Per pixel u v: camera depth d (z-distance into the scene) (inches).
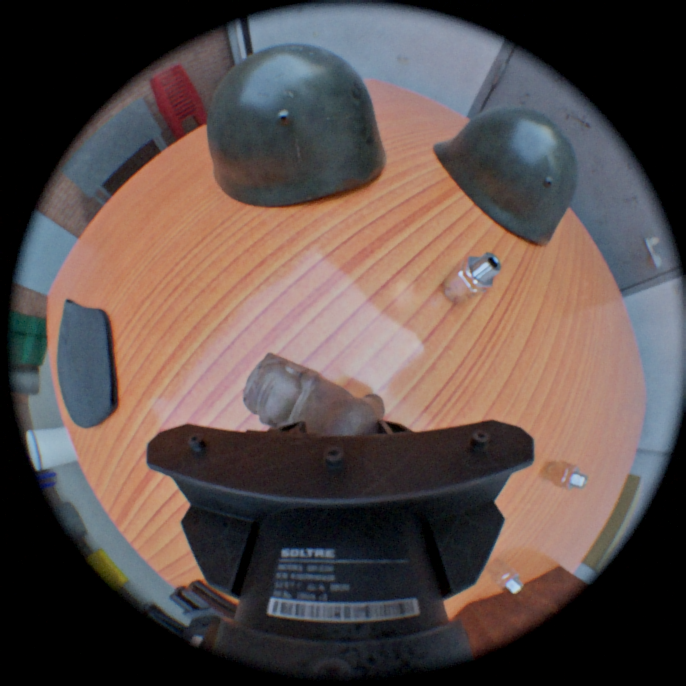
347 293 7.21
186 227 7.26
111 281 6.47
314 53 2.45
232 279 6.98
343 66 3.16
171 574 3.91
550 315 8.02
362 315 7.11
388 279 7.42
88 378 4.93
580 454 6.85
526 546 5.64
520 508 6.16
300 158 5.71
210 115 3.77
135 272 6.68
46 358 27.59
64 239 25.02
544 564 5.14
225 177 6.56
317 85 3.38
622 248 9.12
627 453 7.25
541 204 6.22
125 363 5.97
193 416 6.03
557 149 3.66
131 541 3.92
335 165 6.37
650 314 8.09
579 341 8.07
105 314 5.98
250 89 2.98
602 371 8.03
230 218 7.45
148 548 4.11
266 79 2.79
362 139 5.94
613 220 8.42
